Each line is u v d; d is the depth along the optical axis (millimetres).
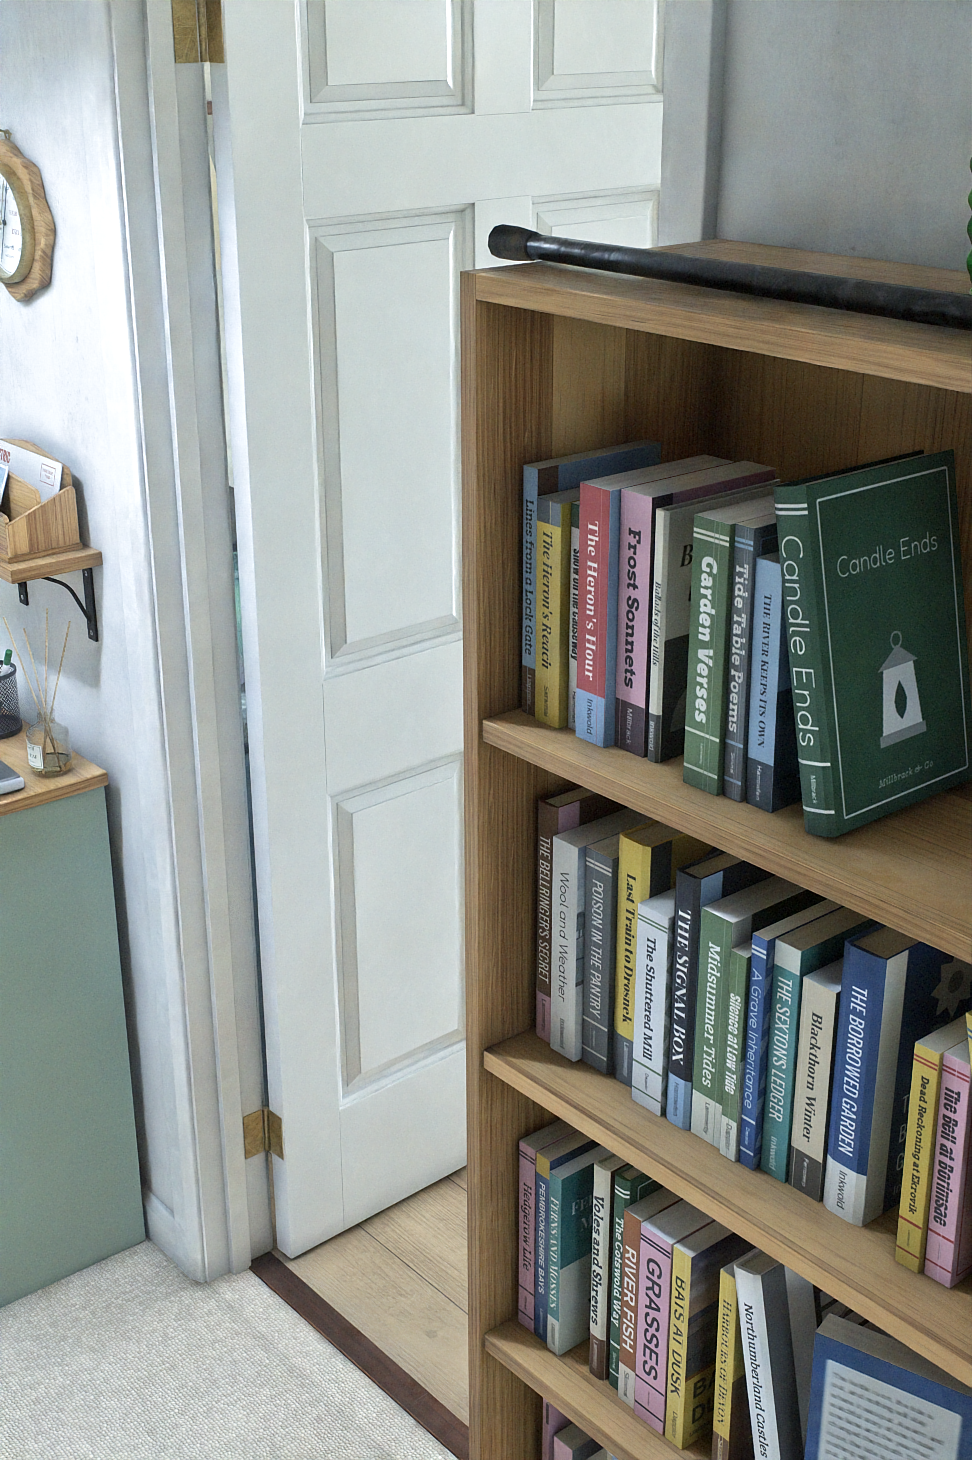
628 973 1441
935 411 1317
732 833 1228
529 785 1472
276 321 2316
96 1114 2757
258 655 2452
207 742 2481
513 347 1324
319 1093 2774
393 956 2801
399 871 2756
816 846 1205
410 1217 2948
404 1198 2994
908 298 1072
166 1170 2819
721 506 1294
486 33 2409
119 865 2672
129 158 2168
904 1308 1230
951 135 1287
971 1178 1224
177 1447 2485
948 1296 1241
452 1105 2994
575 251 1287
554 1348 1619
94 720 2614
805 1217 1321
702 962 1358
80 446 2434
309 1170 2808
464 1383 2598
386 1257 2856
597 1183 1518
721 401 1475
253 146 2220
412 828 2748
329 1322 2712
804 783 1212
